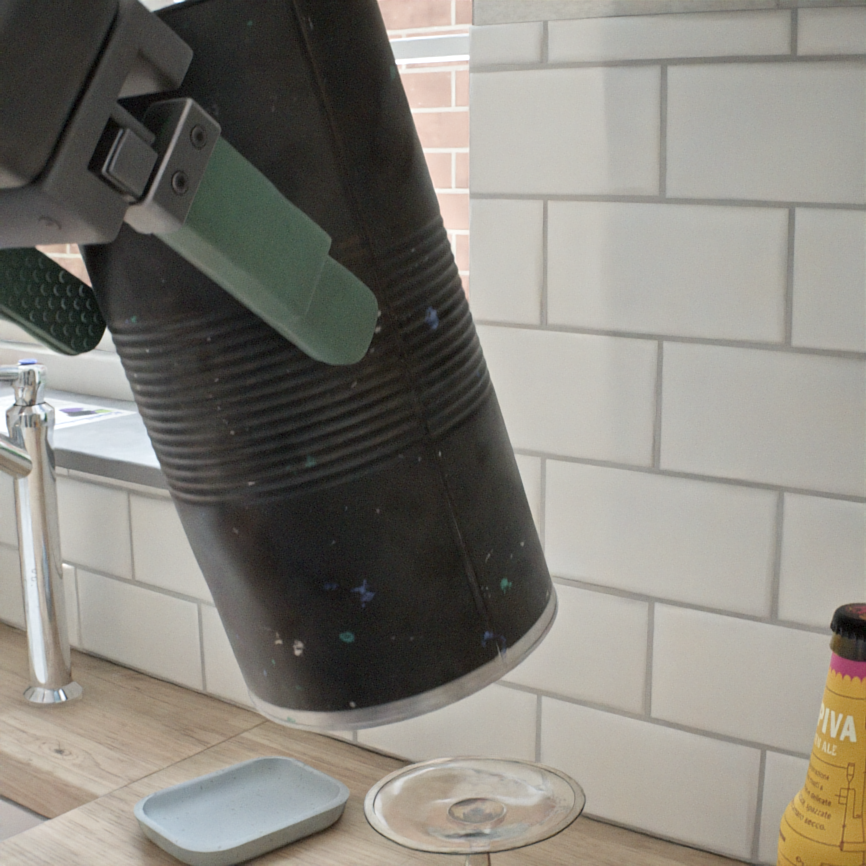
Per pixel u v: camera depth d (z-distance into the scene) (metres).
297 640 0.356
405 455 0.342
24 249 0.347
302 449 0.335
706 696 0.746
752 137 0.677
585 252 0.747
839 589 0.688
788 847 0.521
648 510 0.750
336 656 0.354
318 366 0.329
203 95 0.307
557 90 0.741
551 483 0.786
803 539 0.696
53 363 1.299
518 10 0.753
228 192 0.269
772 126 0.669
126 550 1.031
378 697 0.357
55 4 0.229
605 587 0.777
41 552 0.956
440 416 0.348
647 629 0.765
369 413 0.336
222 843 0.736
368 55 0.330
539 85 0.747
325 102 0.318
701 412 0.721
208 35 0.303
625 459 0.754
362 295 0.315
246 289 0.285
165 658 1.025
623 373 0.746
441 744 0.870
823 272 0.666
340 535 0.342
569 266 0.755
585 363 0.759
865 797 0.506
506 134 0.765
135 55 0.248
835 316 0.666
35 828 0.784
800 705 0.712
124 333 0.342
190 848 0.731
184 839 0.767
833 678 0.511
